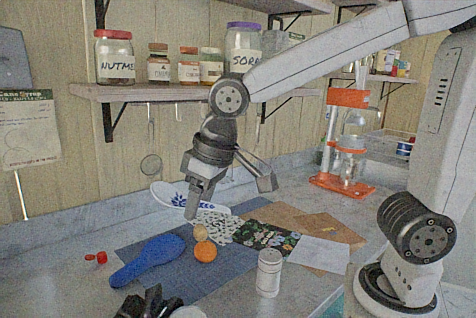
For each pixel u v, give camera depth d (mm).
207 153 390
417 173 426
